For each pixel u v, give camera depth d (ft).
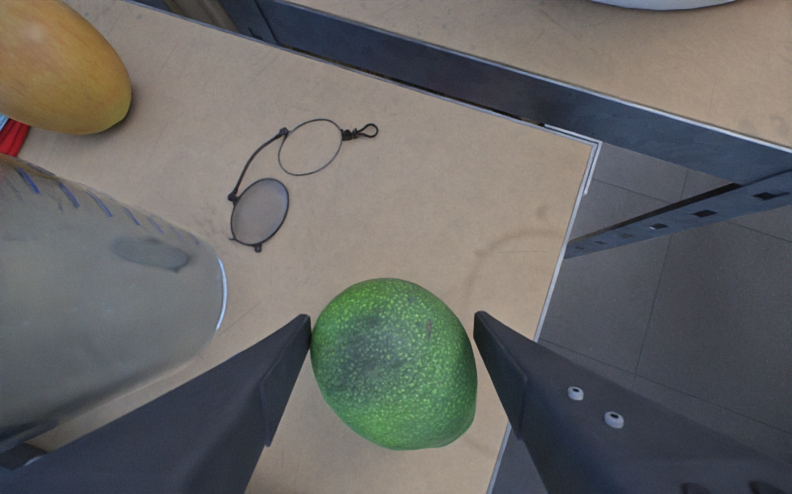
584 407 0.214
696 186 3.540
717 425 3.144
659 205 3.526
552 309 3.403
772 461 0.169
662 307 3.350
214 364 0.586
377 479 0.541
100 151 0.670
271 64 0.684
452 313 0.405
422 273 0.594
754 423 3.131
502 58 0.658
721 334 3.278
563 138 0.623
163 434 0.194
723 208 0.826
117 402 0.584
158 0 0.821
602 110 0.669
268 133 0.658
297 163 0.643
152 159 0.661
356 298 0.360
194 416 0.210
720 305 3.325
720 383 3.204
